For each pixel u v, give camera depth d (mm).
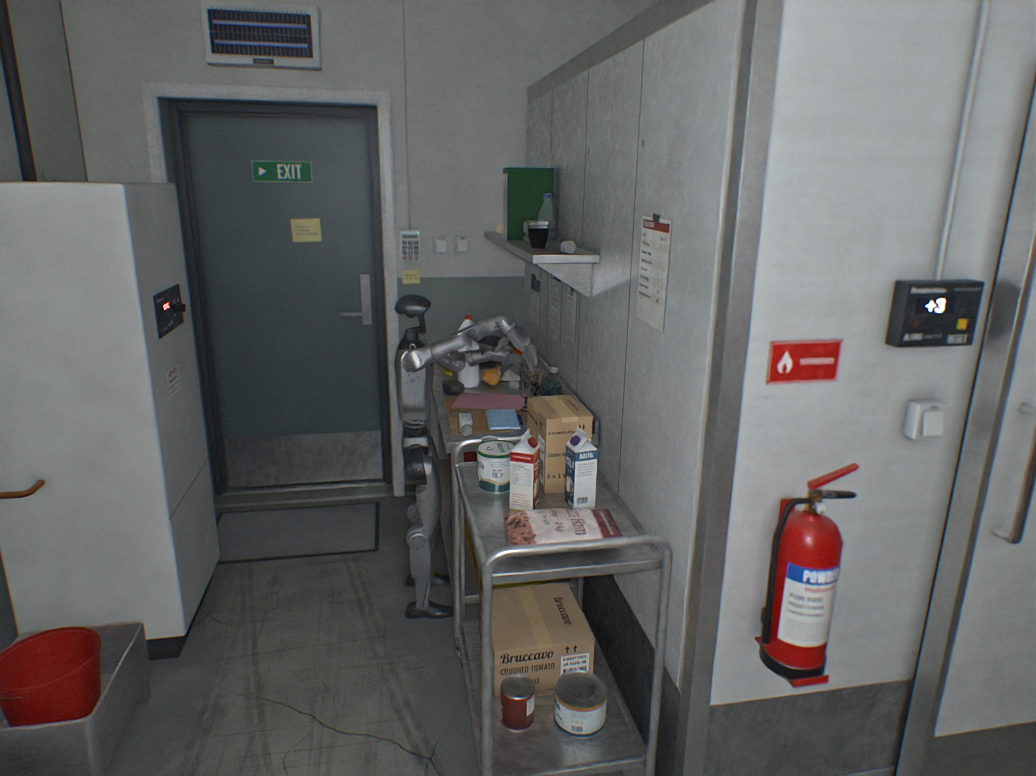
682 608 1814
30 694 1914
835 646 1829
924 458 1715
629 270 2111
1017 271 1536
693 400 1698
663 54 1796
